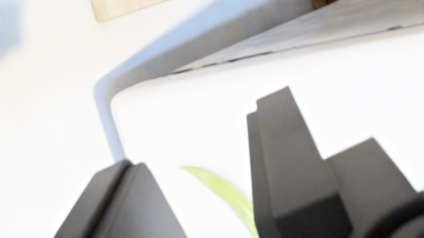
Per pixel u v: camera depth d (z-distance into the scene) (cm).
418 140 33.4
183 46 67.8
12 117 43.8
